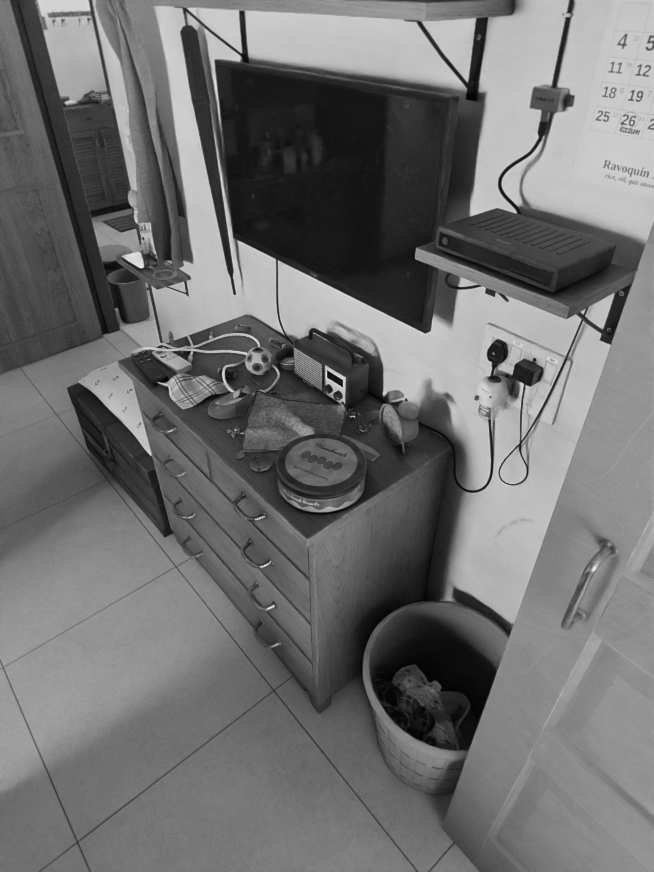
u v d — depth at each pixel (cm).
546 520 123.9
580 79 82.9
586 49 80.7
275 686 171.6
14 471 246.7
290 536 124.5
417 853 138.5
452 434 136.0
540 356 107.0
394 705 143.4
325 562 123.3
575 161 86.9
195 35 144.5
